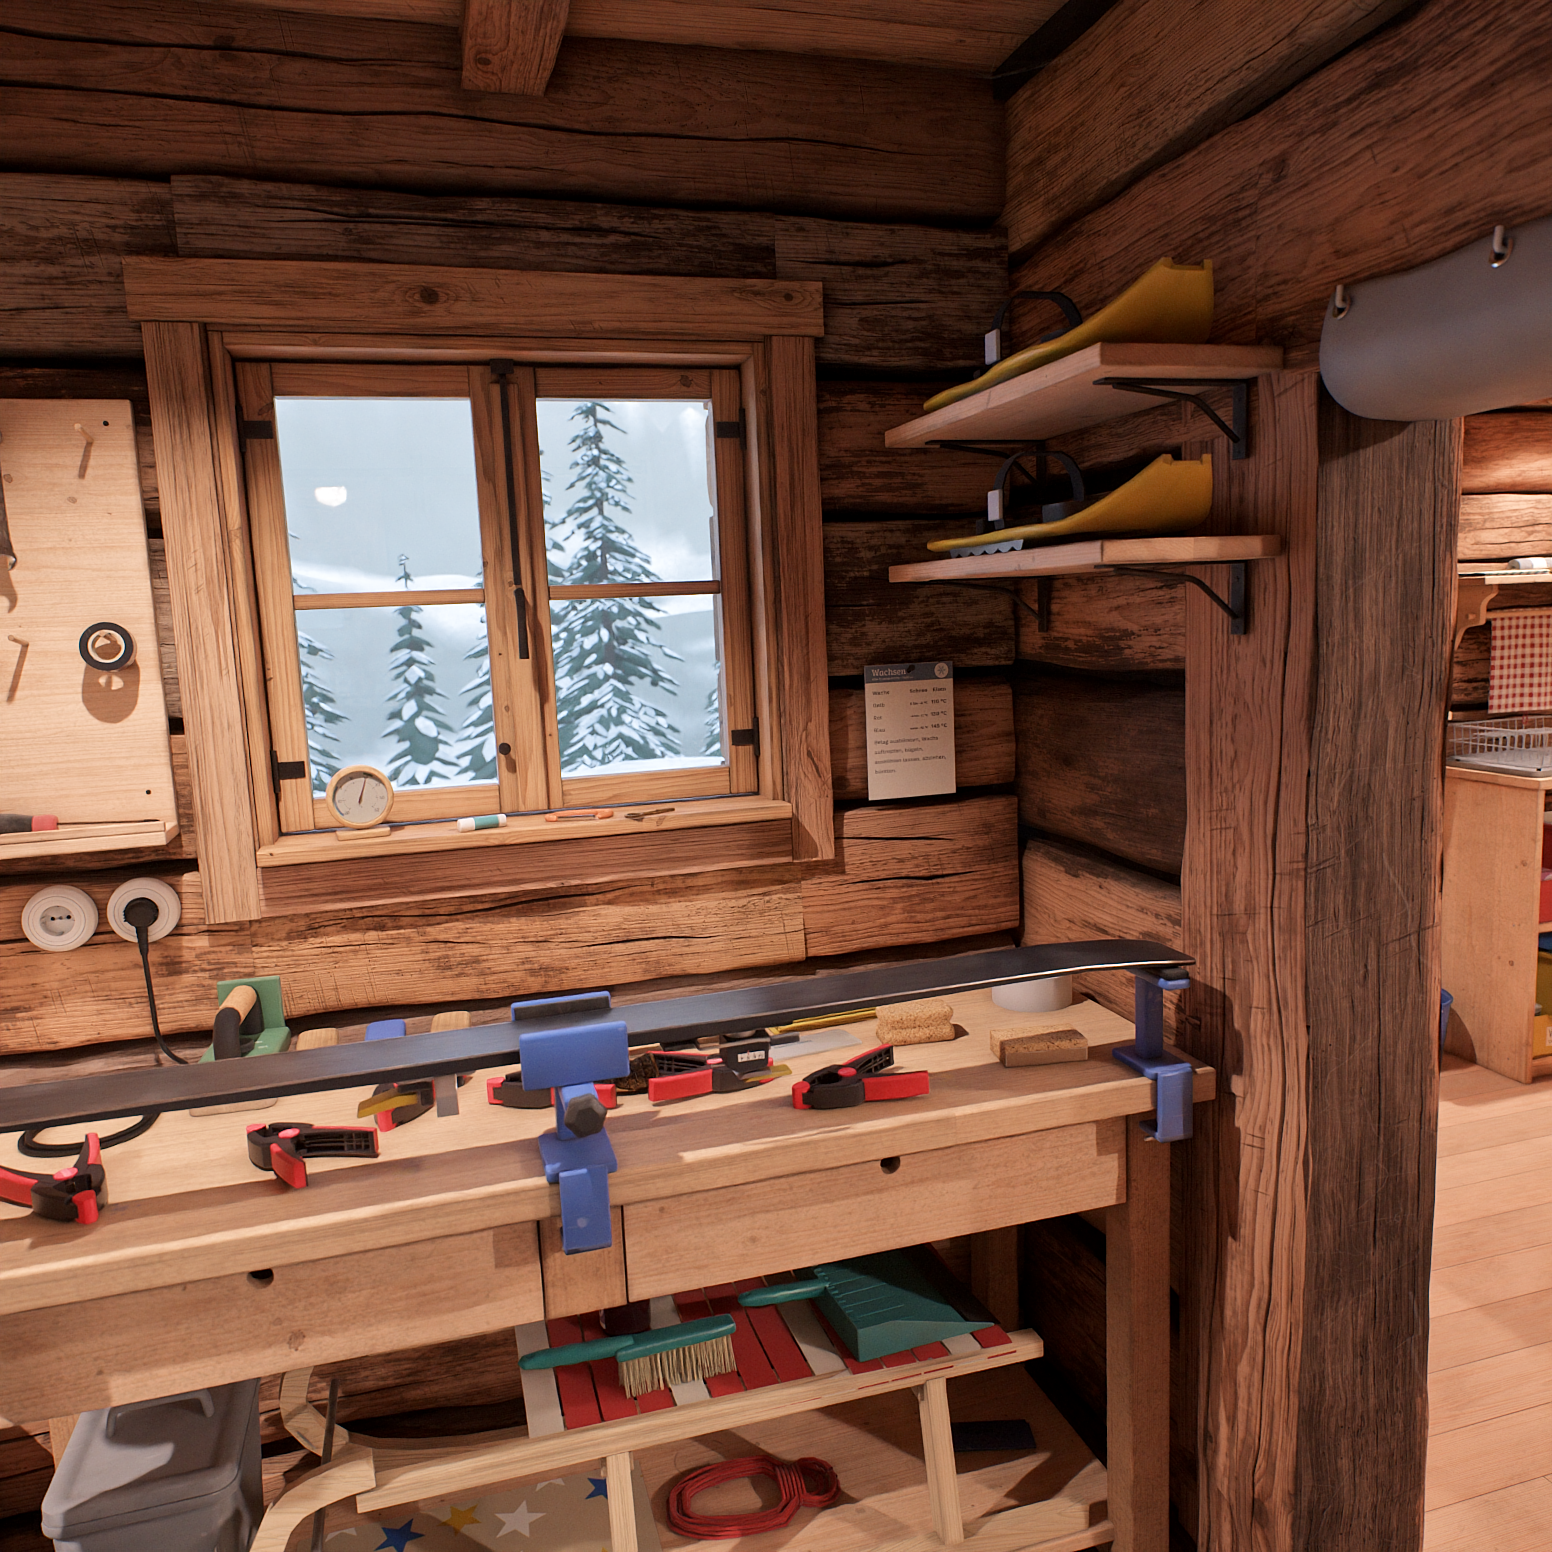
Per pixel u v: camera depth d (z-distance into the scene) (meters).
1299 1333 1.405
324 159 1.580
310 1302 1.248
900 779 1.885
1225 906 1.470
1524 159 1.005
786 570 1.787
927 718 1.887
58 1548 1.323
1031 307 1.805
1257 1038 1.440
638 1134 1.356
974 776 1.943
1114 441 1.618
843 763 1.881
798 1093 1.403
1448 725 3.671
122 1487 1.342
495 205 1.630
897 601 1.864
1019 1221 1.482
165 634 1.574
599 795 1.833
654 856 1.782
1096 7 1.546
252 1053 1.522
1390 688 1.331
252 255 1.554
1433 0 1.084
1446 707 1.357
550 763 1.806
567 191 1.689
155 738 1.567
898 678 1.865
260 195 1.548
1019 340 1.847
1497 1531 1.856
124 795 1.565
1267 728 1.373
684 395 1.797
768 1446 1.808
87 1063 1.630
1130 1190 1.519
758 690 1.867
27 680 1.517
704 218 1.712
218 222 1.538
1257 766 1.394
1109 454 1.631
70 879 1.610
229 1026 1.463
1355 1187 1.397
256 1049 1.536
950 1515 1.557
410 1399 1.806
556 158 1.656
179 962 1.629
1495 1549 1.822
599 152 1.665
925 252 1.808
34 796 1.535
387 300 1.588
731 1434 1.837
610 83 1.661
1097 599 1.700
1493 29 1.025
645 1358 1.563
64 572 1.515
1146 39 1.485
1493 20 1.024
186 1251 1.154
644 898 1.807
